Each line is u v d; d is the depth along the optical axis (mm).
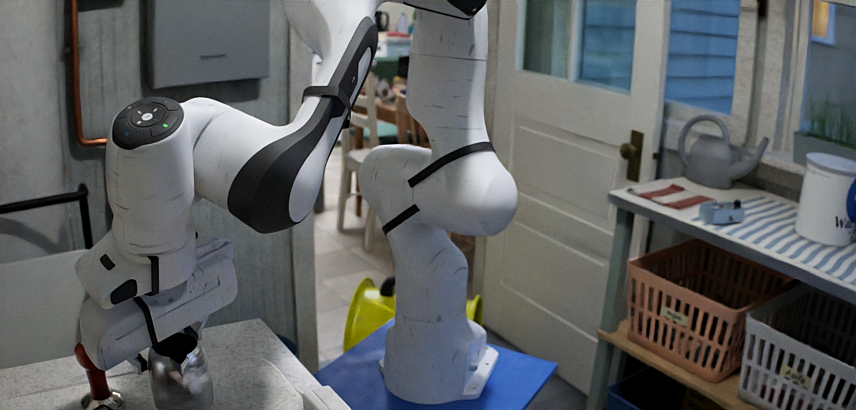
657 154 2033
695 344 1654
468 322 1121
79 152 1841
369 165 1037
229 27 1888
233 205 640
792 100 1793
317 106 667
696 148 1881
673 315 1697
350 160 3822
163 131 570
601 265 2297
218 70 1910
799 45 1733
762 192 1848
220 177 635
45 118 1374
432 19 919
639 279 1773
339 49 695
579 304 2418
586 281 2371
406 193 992
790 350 1396
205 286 745
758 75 1815
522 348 2735
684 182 1902
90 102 1818
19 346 1311
